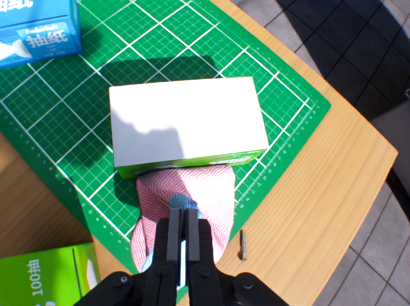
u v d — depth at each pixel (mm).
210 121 228
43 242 235
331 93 338
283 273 264
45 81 277
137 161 209
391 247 1084
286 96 321
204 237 136
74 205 247
